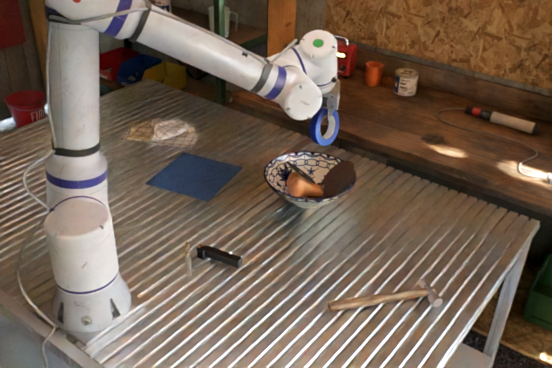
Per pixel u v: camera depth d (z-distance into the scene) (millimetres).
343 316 1628
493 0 2491
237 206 2059
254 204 2072
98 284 1505
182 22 1320
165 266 1789
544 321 2478
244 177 2224
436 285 1742
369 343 1548
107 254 1492
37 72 4429
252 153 2373
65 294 1515
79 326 1533
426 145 2347
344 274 1773
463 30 2617
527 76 2535
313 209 2054
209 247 1814
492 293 1737
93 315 1530
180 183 2173
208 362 1484
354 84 2841
